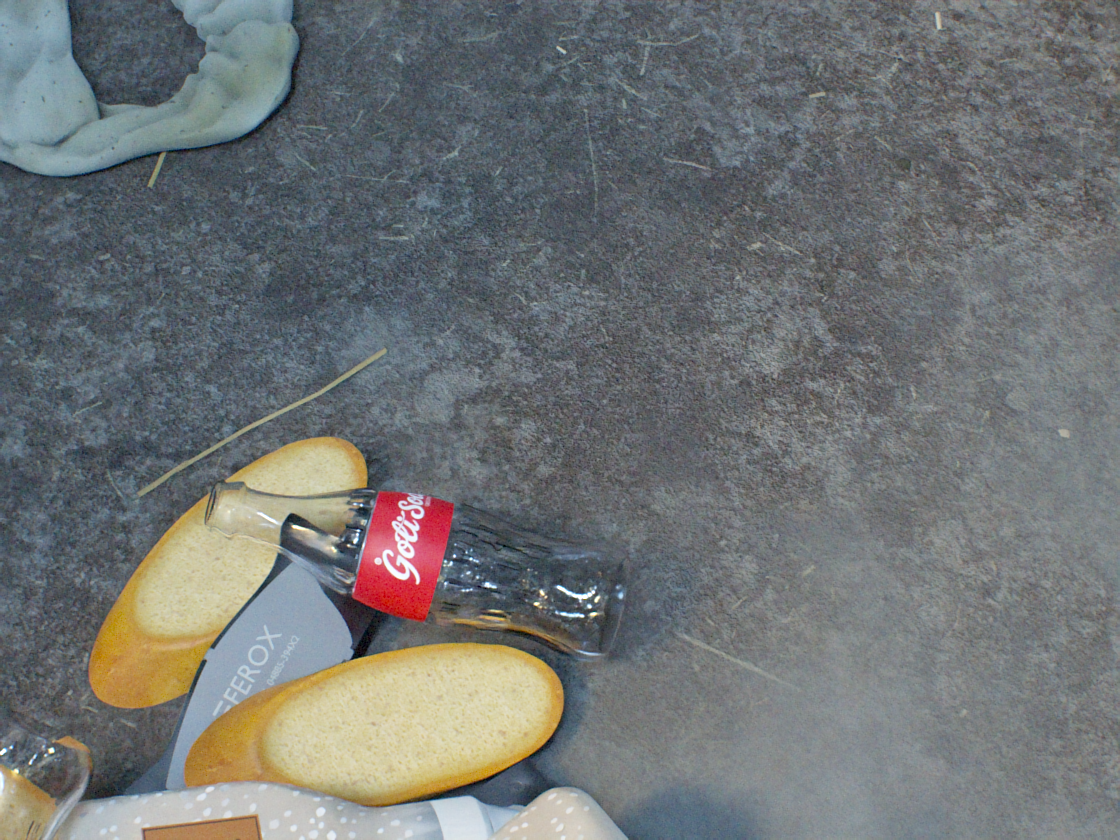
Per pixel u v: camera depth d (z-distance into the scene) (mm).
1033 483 728
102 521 719
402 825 584
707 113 850
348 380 759
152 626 669
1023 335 772
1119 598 696
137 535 715
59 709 669
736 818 644
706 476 731
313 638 661
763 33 883
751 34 883
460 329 775
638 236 805
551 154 834
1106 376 759
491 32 884
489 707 648
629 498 725
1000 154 836
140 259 800
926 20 890
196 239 806
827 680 677
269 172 830
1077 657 681
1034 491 725
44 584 702
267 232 808
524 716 651
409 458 736
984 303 783
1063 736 661
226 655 646
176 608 674
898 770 654
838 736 663
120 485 729
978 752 658
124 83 867
